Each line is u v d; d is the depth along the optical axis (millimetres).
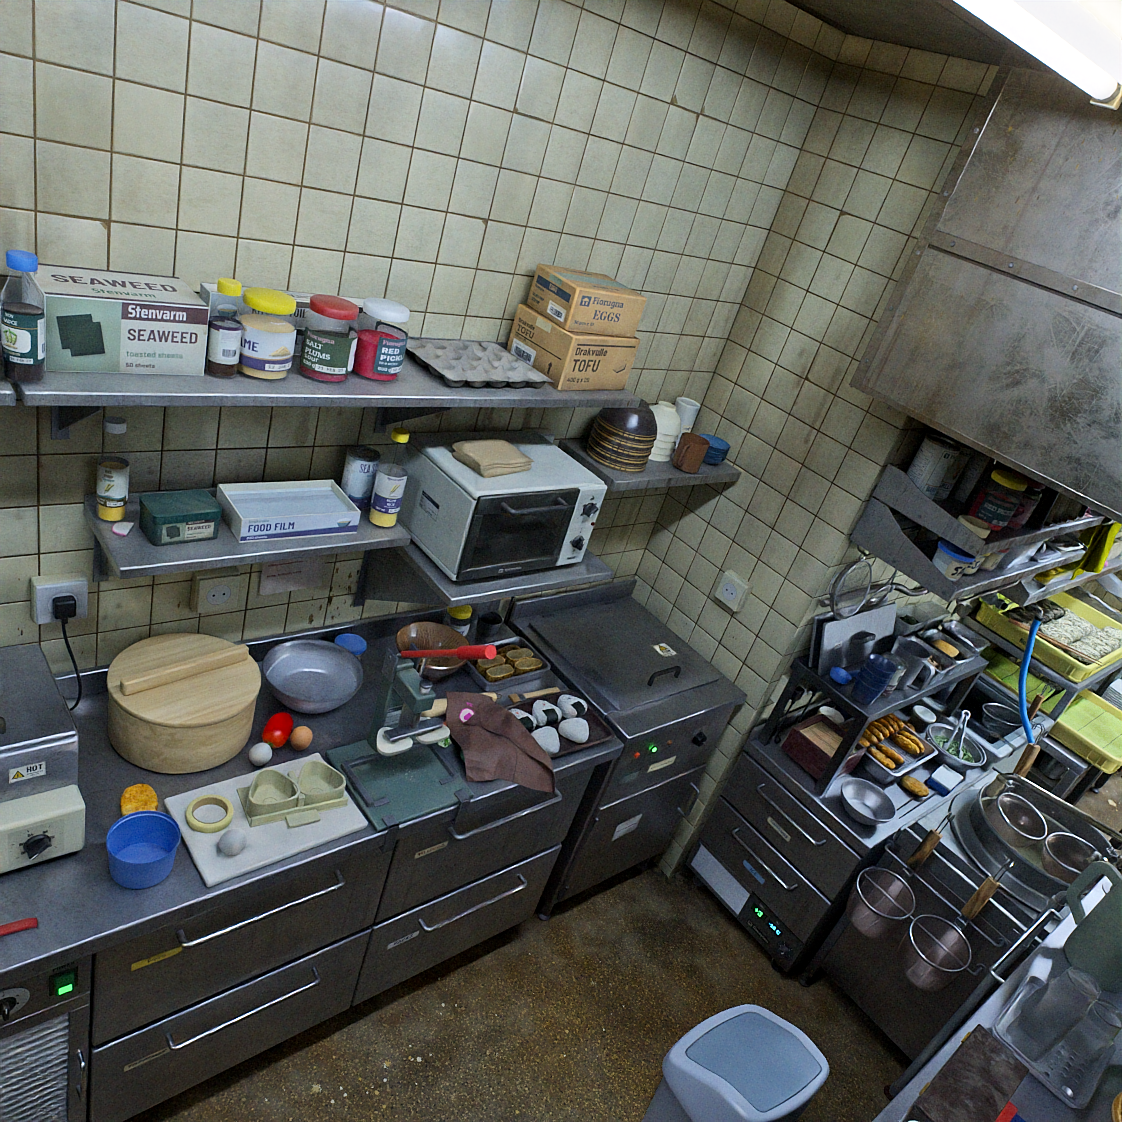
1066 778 3073
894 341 1721
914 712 2852
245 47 1309
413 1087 2059
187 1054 1728
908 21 1670
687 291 2209
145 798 1549
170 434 1575
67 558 1585
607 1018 2358
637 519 2632
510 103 1625
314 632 2039
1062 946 1700
